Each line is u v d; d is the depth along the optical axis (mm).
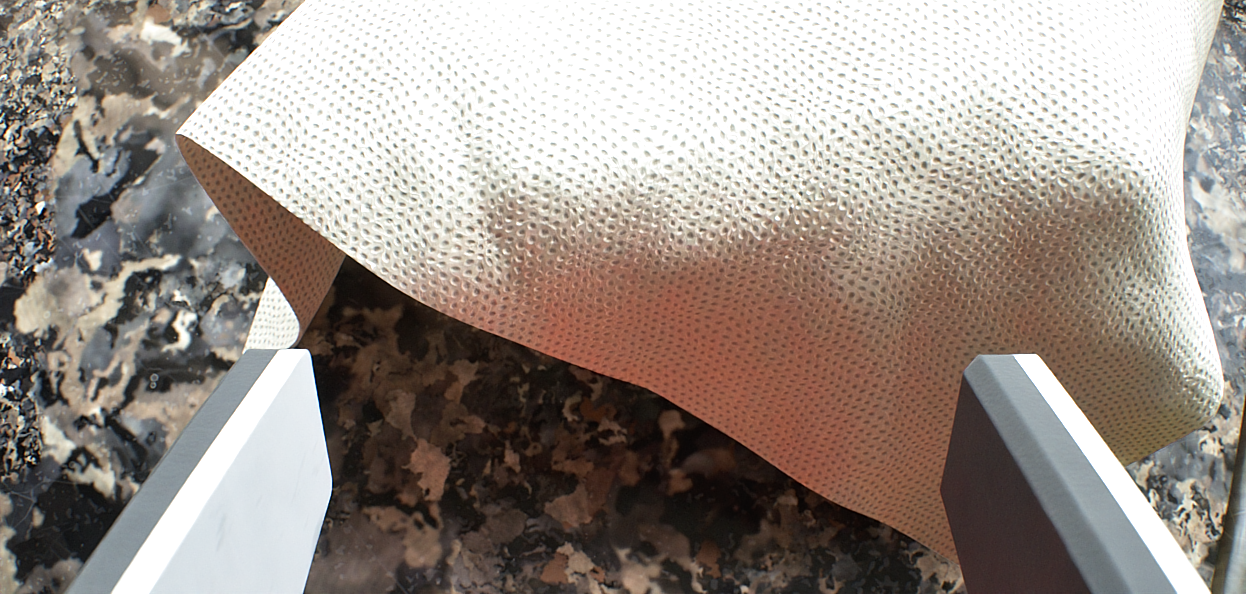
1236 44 281
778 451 202
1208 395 183
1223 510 234
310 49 172
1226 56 280
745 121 167
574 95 166
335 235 170
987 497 105
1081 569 80
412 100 168
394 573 227
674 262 173
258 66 172
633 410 240
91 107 265
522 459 236
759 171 168
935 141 164
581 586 227
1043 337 176
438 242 170
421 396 240
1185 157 267
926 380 186
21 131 263
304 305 215
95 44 272
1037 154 160
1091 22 162
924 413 192
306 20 174
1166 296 171
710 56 168
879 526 232
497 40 170
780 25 169
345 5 174
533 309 178
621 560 229
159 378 240
